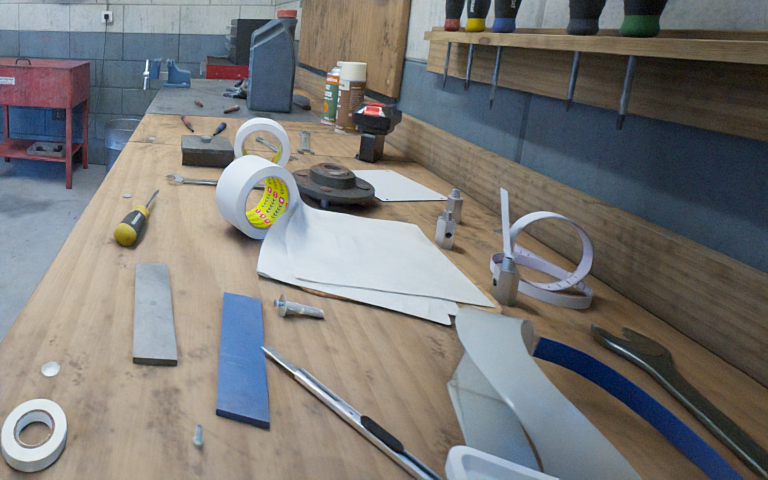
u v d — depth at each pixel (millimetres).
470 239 605
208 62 2665
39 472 283
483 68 745
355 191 696
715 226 421
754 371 367
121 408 331
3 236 2324
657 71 461
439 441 309
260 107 1458
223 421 322
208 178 827
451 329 424
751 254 393
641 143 495
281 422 322
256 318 427
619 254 487
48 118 3546
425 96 971
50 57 3464
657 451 304
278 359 374
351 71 1153
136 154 970
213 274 510
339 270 509
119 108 3410
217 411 326
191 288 483
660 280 444
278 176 590
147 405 334
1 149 3200
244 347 388
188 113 1413
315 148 1041
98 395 342
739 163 405
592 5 502
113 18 3311
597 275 513
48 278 497
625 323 436
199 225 634
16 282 1918
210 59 2892
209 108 1502
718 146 422
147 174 843
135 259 540
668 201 464
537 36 553
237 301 452
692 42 378
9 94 2960
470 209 705
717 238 419
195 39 3208
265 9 3076
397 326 427
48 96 2904
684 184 450
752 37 383
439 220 582
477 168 741
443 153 845
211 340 404
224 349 385
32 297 462
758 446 300
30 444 302
